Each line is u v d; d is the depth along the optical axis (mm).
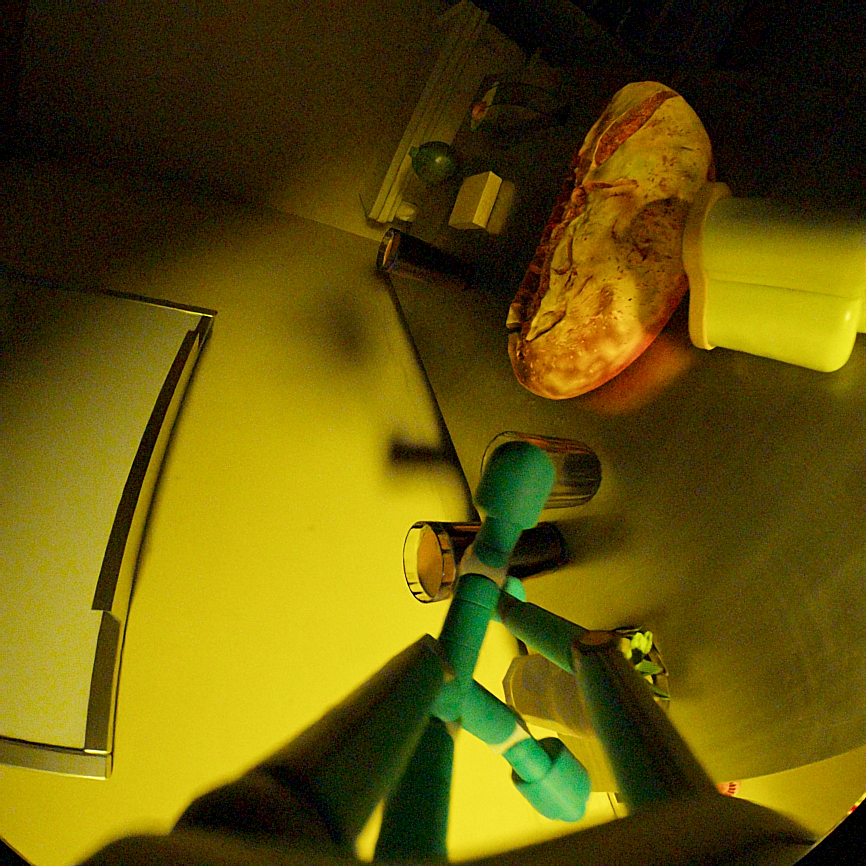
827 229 93
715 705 152
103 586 225
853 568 111
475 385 495
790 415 163
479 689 83
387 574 420
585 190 244
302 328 742
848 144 122
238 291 742
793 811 102
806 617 126
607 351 250
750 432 186
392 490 527
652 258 208
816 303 114
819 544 133
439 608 410
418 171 655
